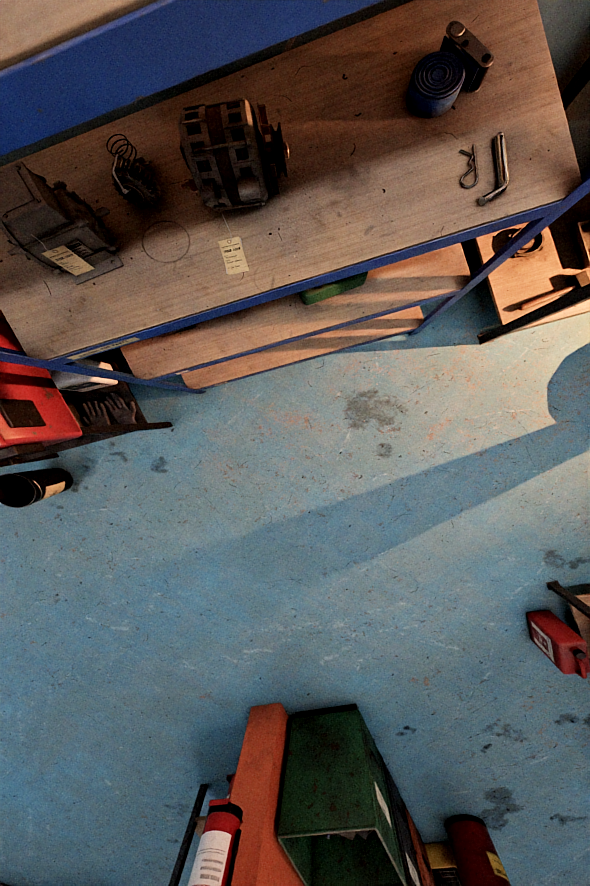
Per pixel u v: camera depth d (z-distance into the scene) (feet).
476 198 1.793
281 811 4.792
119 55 0.648
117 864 7.791
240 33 0.663
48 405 3.030
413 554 5.566
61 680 6.717
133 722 6.815
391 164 1.788
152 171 1.880
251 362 4.640
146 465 5.577
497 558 5.471
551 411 4.916
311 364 5.026
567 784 6.345
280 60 1.726
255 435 5.327
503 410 4.964
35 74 0.644
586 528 5.254
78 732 6.986
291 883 4.560
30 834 7.790
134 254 1.982
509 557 5.452
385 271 3.042
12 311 2.108
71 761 7.183
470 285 2.970
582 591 5.485
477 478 5.212
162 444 5.476
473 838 6.303
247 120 1.419
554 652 5.024
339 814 4.578
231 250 1.933
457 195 1.796
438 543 5.491
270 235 1.906
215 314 2.107
